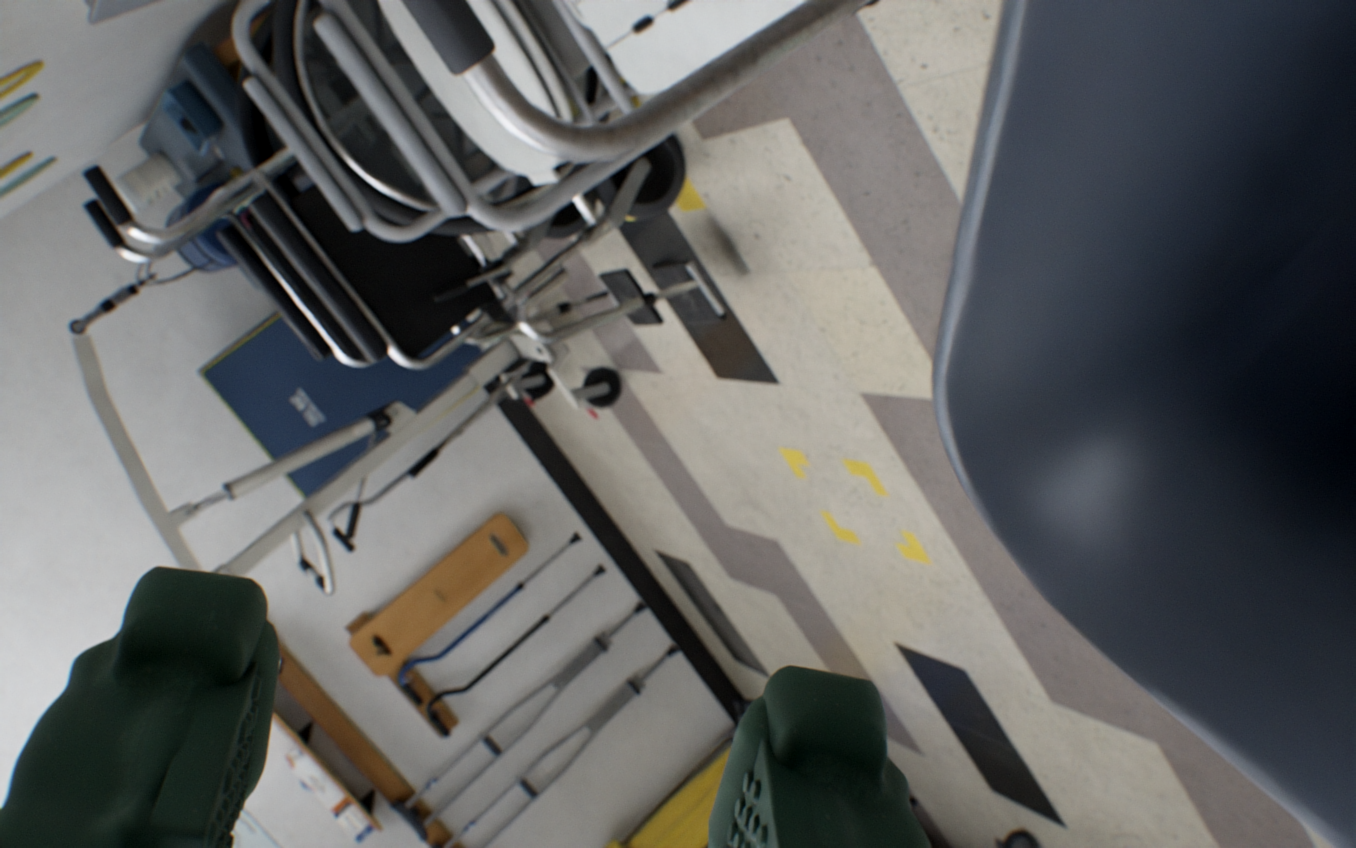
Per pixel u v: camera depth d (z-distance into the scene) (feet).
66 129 9.752
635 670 16.625
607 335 11.559
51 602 13.416
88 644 13.613
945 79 5.659
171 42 9.033
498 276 7.362
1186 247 0.343
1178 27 0.265
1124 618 0.424
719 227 8.357
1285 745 0.401
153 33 8.120
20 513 13.214
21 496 13.206
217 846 0.433
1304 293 0.414
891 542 9.712
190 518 11.248
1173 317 0.378
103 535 13.592
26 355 13.120
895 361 7.750
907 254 6.849
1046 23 0.263
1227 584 0.407
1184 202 0.322
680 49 4.294
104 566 13.621
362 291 7.141
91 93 8.824
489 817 15.865
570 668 15.976
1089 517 0.417
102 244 13.356
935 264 6.708
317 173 6.165
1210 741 0.417
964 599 9.376
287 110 6.103
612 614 16.407
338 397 13.621
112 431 10.902
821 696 0.518
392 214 7.073
